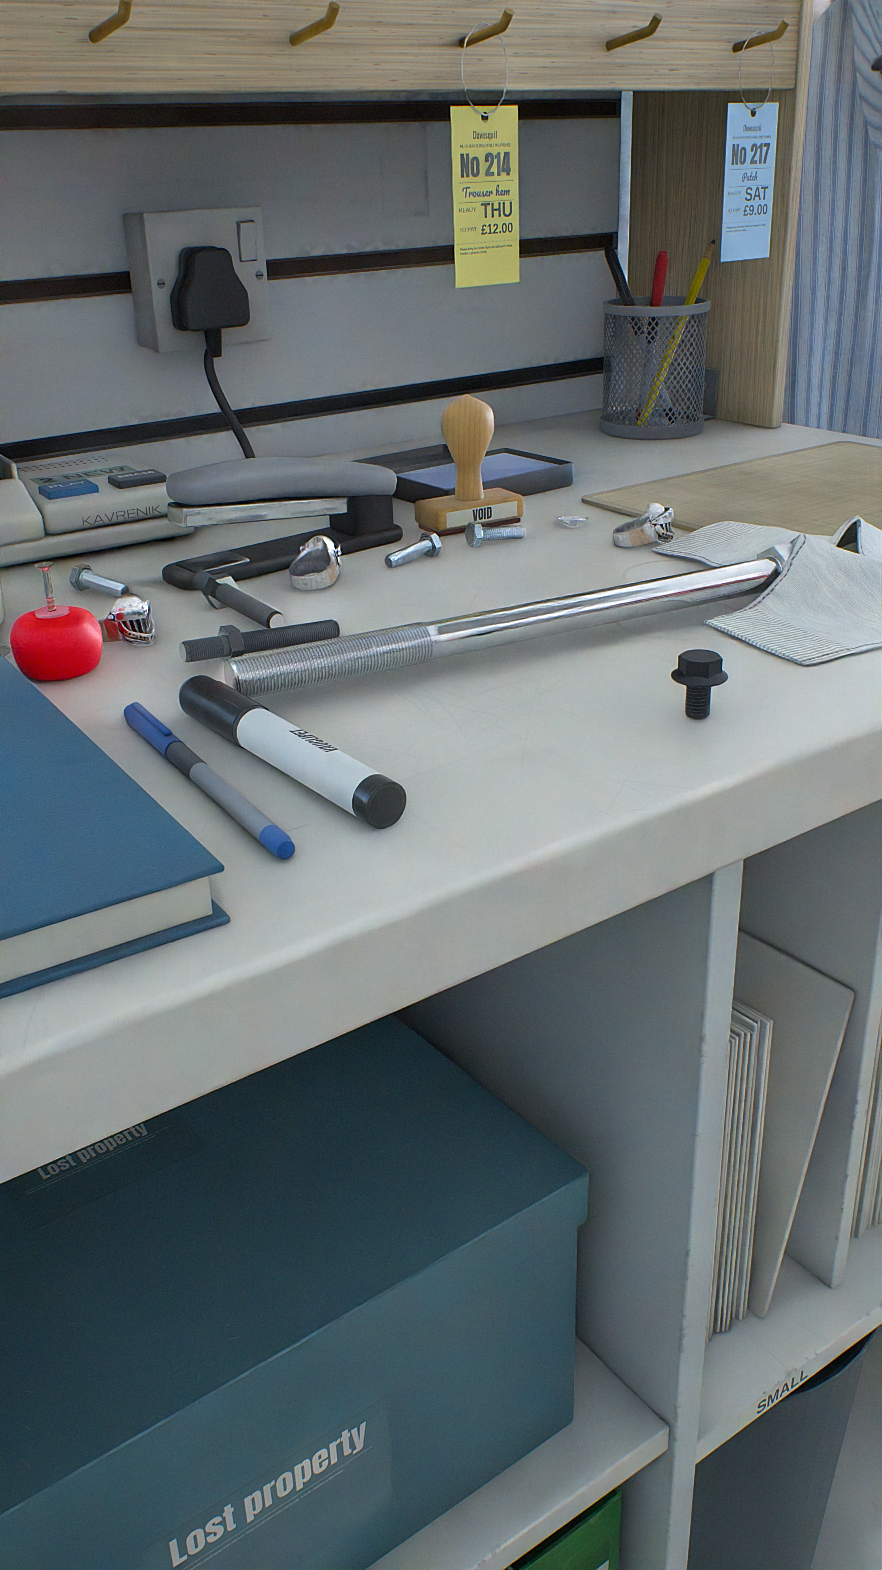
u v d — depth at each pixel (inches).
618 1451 26.89
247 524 32.71
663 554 29.17
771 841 19.85
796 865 29.06
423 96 38.20
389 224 38.94
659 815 18.12
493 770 19.31
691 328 41.41
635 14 33.41
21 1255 23.21
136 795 17.10
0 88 25.55
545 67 32.41
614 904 18.19
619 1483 26.94
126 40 26.59
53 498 29.93
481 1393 25.15
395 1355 23.16
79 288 34.93
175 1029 14.49
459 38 30.82
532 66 32.19
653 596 24.29
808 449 37.93
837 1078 29.84
